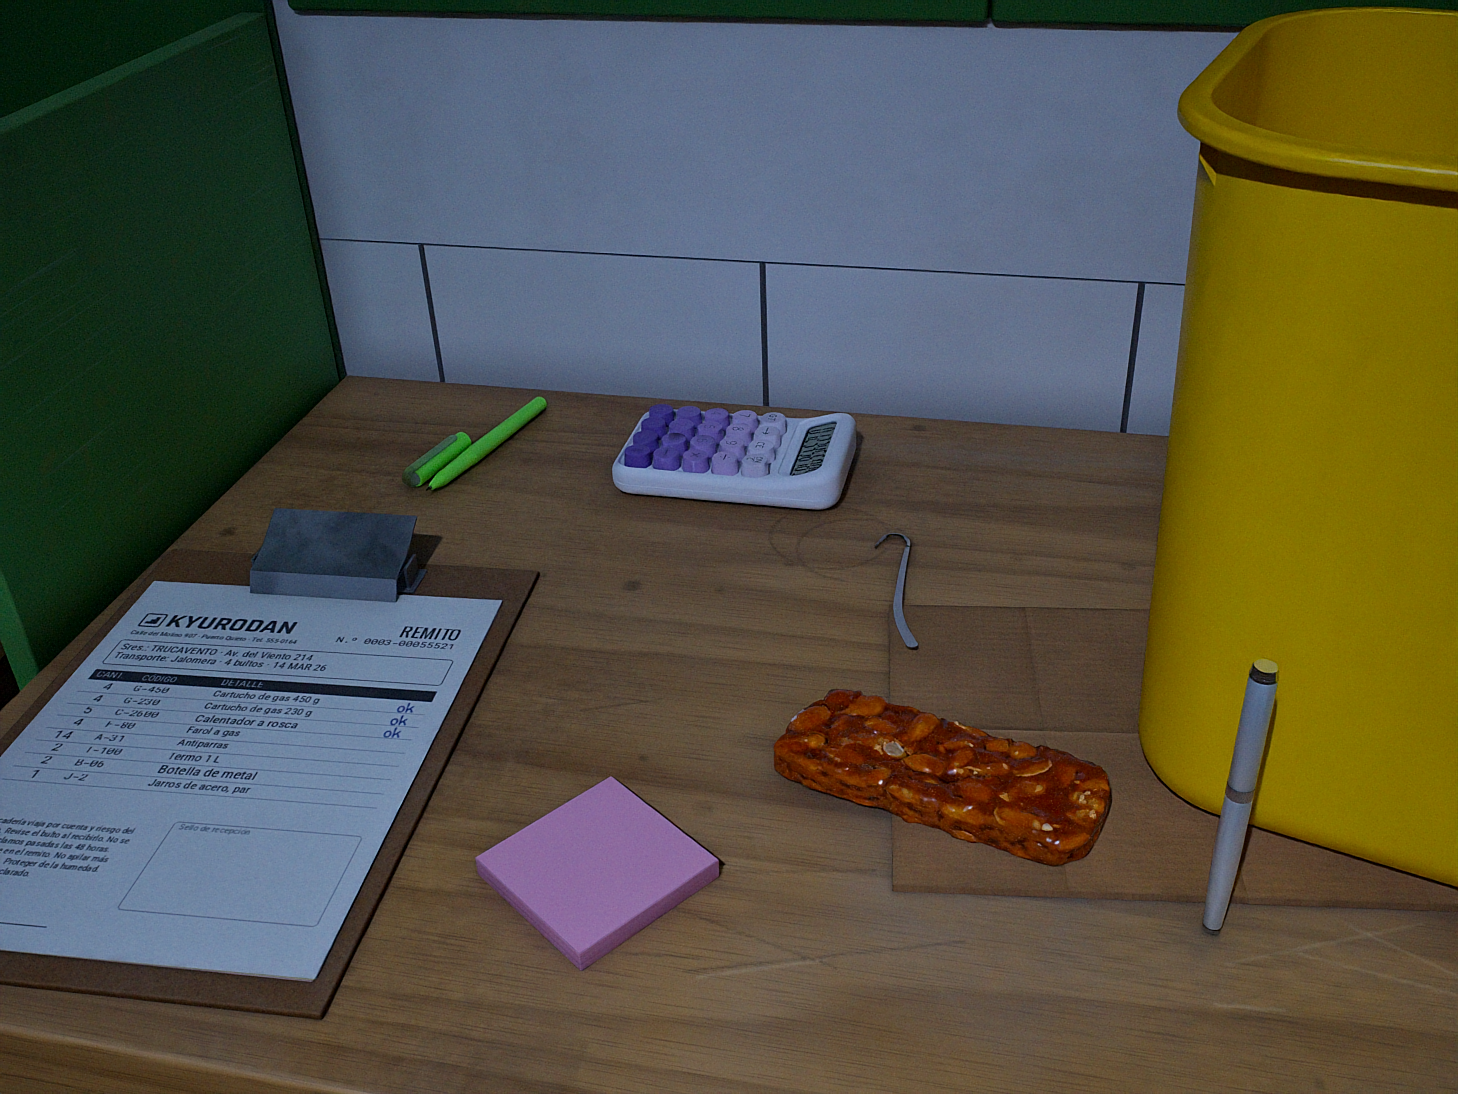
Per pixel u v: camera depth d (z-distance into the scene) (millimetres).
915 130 897
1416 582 521
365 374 1089
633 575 828
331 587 807
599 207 973
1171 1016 554
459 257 1017
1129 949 583
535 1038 555
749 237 960
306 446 976
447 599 804
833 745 662
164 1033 563
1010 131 885
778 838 643
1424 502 504
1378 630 538
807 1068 539
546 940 597
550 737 708
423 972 584
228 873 628
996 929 594
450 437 980
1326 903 597
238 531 884
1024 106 875
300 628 784
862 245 946
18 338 743
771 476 877
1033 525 860
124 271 822
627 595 811
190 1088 560
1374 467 506
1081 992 565
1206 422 539
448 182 988
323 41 953
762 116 914
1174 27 832
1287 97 623
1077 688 719
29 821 660
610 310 1013
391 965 588
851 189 927
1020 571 819
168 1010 572
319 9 935
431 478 933
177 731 712
